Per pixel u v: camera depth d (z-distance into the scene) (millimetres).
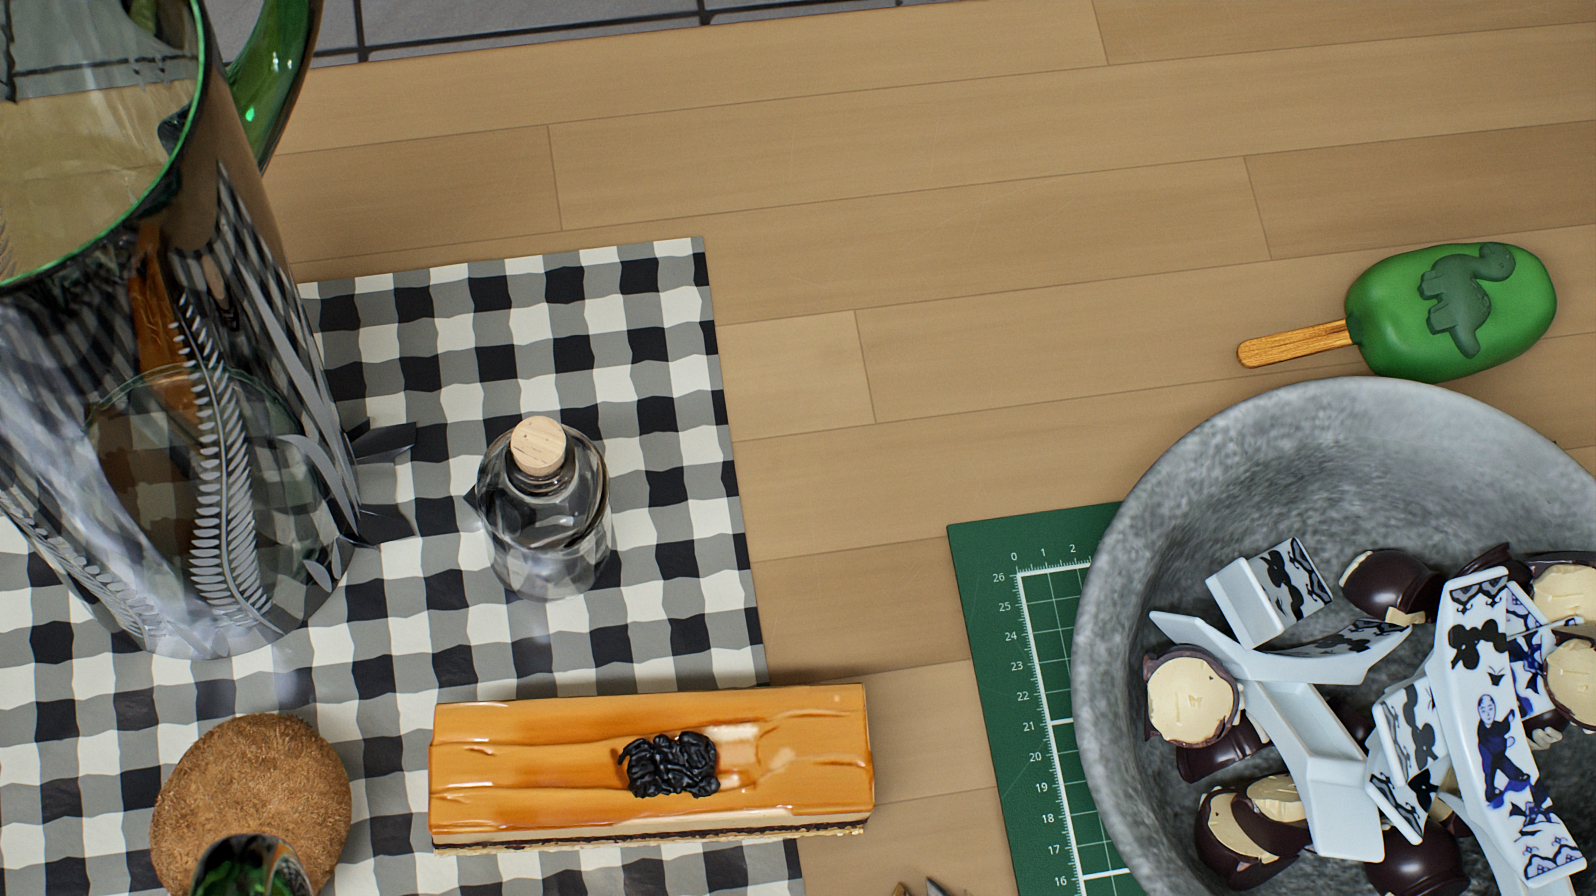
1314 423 627
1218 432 617
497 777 594
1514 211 738
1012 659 661
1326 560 664
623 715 604
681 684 651
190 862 575
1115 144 733
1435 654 584
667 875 630
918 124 729
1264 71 749
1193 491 619
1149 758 626
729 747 603
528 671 648
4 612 640
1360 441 633
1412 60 757
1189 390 702
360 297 688
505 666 648
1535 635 605
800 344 696
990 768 651
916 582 670
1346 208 732
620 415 681
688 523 670
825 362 694
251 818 577
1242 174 733
